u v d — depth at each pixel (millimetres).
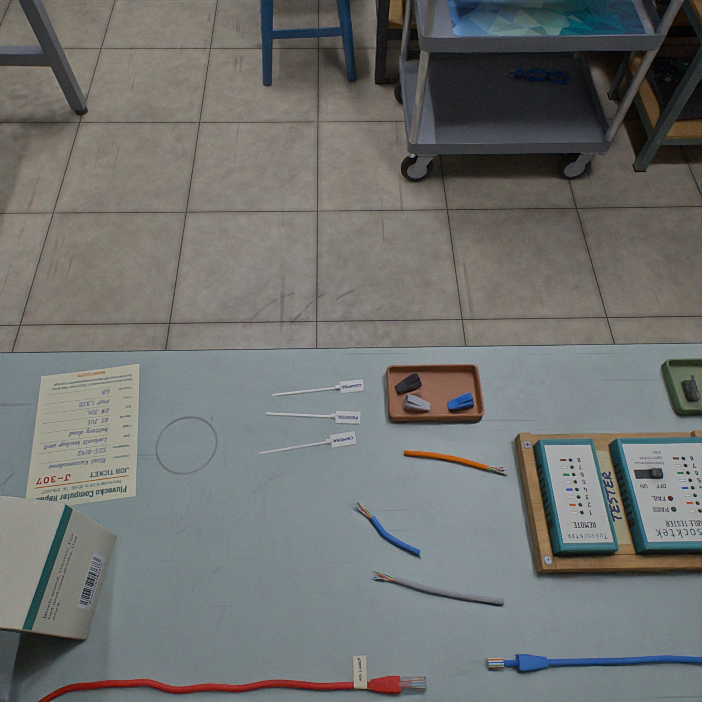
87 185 1832
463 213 1791
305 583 538
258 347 1554
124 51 2157
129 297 1628
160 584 536
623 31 1461
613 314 1616
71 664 505
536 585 539
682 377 642
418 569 545
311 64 2133
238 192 1824
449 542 557
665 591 538
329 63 2137
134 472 586
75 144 1919
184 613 525
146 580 538
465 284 1661
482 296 1641
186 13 2275
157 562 546
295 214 1783
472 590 536
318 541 556
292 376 641
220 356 652
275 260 1696
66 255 1698
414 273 1678
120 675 501
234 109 2011
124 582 537
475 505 574
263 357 652
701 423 619
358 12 2290
